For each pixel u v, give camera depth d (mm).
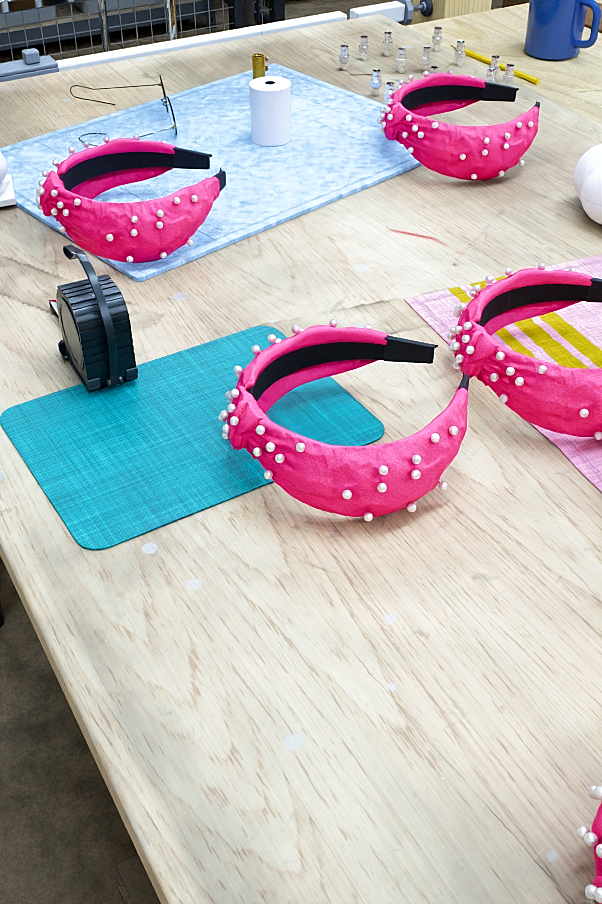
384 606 593
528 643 571
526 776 507
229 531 642
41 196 904
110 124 1132
